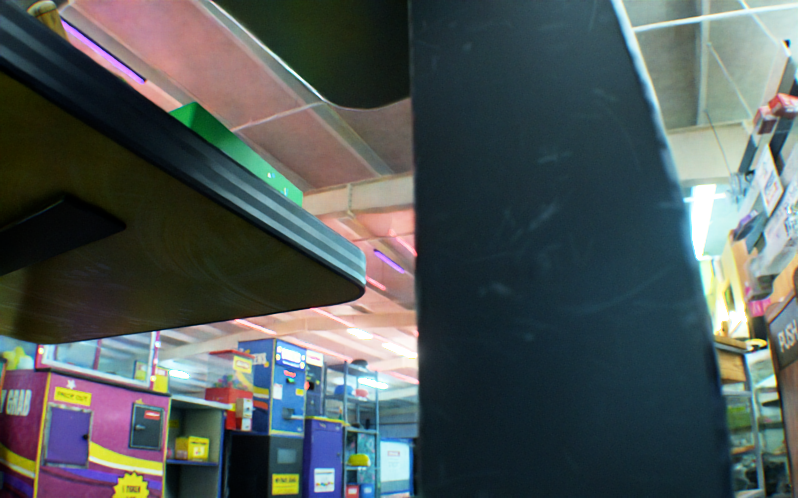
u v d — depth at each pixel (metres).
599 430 0.171
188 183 0.333
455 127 0.250
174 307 0.603
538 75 0.235
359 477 5.938
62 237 0.393
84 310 0.626
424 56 0.278
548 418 0.182
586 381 0.179
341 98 0.570
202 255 0.451
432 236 0.235
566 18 0.238
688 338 0.165
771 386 3.057
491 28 0.260
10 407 2.178
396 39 0.486
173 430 3.518
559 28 0.238
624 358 0.175
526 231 0.212
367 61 0.515
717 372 0.158
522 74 0.240
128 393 2.468
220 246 0.433
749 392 2.148
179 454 3.256
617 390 0.172
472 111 0.248
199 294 0.555
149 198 0.352
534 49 0.241
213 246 0.433
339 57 0.509
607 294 0.186
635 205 0.191
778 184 3.390
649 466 0.158
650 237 0.184
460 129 0.248
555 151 0.217
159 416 2.611
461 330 0.212
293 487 4.039
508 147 0.230
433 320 0.220
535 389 0.188
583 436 0.173
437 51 0.274
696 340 0.164
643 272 0.181
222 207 0.368
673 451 0.155
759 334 4.283
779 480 2.270
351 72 0.530
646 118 0.200
